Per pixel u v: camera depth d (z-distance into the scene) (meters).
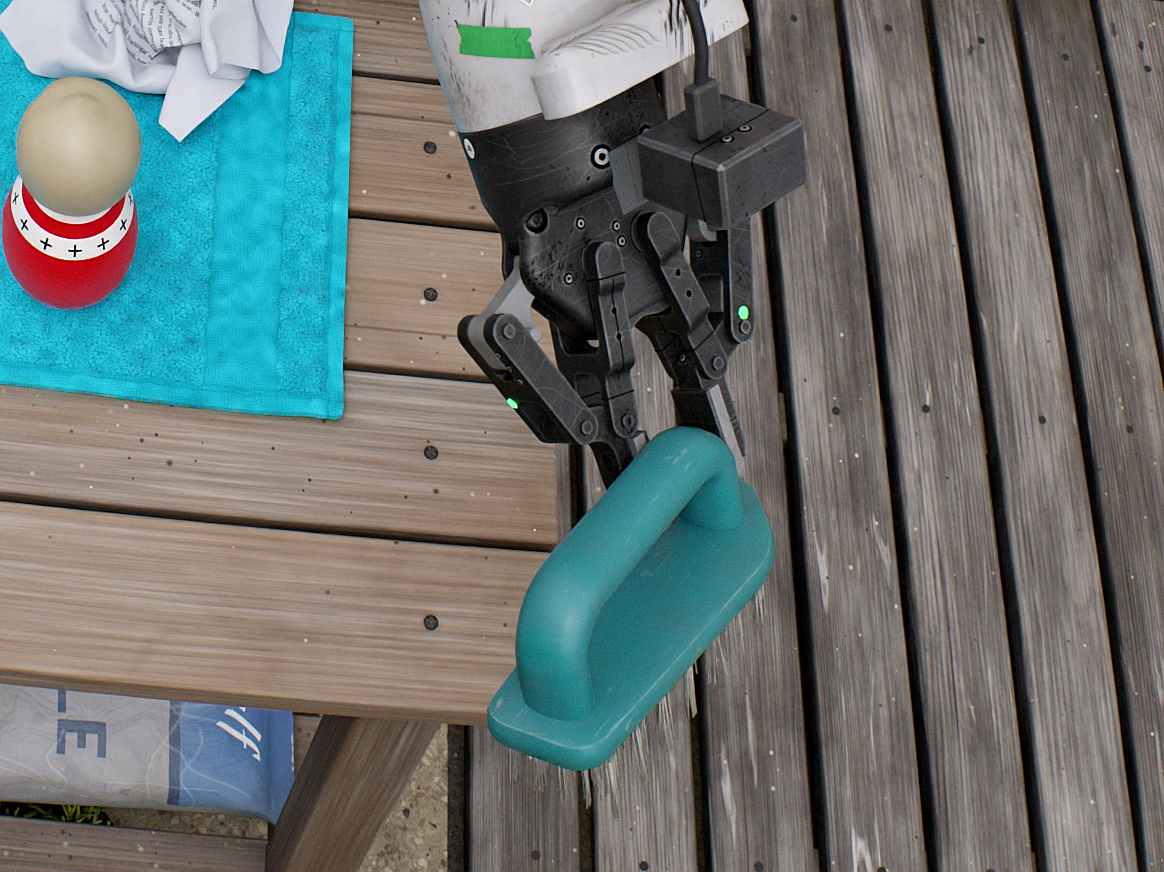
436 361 1.108
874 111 2.144
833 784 1.748
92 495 1.043
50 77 1.164
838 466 1.918
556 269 0.801
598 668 0.764
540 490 1.074
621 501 0.770
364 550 1.045
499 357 0.789
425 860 1.683
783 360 1.989
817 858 1.733
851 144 2.162
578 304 0.804
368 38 1.215
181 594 1.021
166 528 1.039
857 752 1.767
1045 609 1.860
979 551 1.886
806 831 1.723
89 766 1.350
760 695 1.787
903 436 1.942
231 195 1.142
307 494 1.057
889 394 1.970
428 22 0.812
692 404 0.837
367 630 1.022
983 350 2.008
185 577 1.026
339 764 1.139
